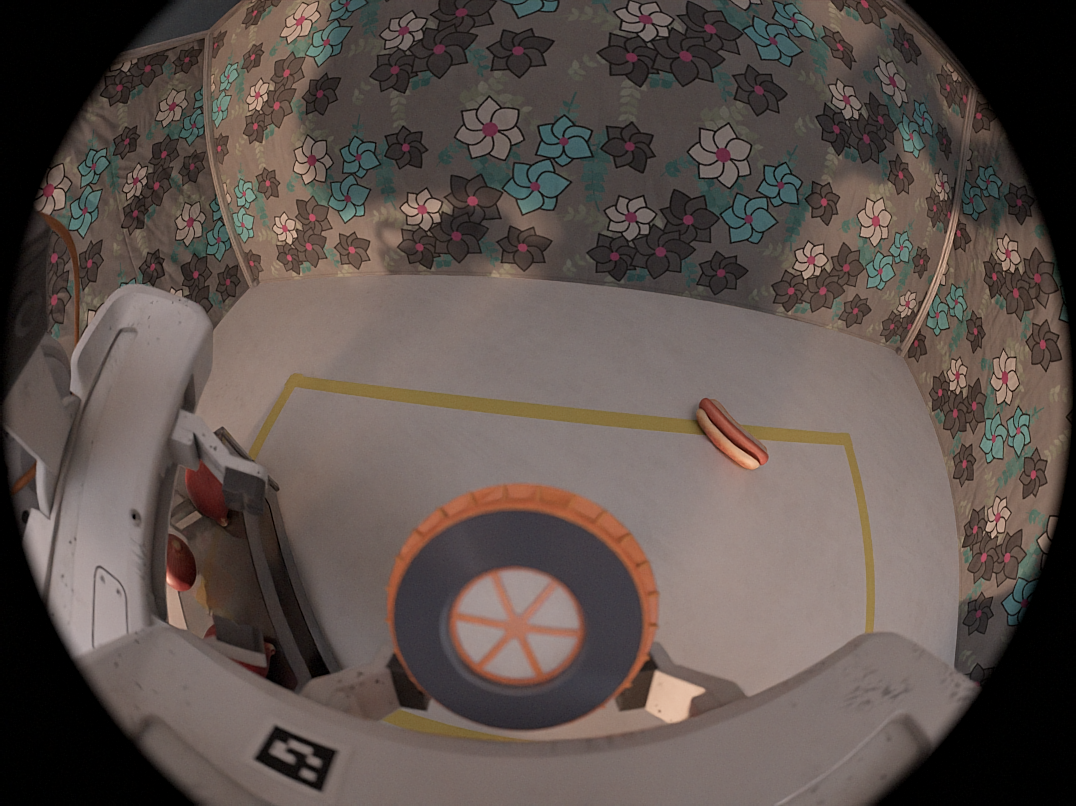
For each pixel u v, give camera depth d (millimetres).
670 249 627
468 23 335
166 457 80
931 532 298
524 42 366
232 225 648
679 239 607
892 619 230
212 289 653
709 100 391
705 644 301
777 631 292
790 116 354
